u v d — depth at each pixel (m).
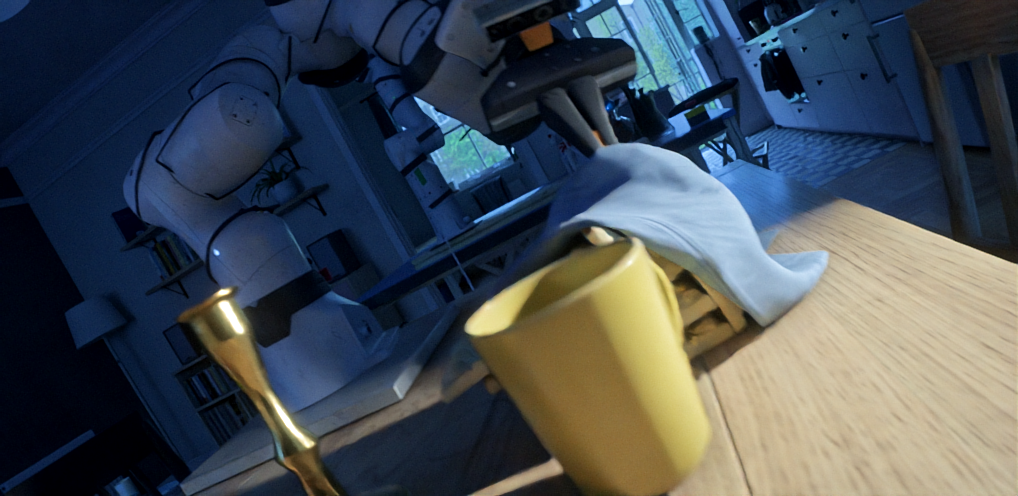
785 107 5.235
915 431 0.210
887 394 0.239
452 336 0.790
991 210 1.971
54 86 3.781
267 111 0.704
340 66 0.959
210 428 3.987
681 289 0.387
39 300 4.036
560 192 0.471
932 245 0.335
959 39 0.577
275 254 0.736
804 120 4.874
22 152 4.175
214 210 0.758
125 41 3.751
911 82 2.790
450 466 0.405
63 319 4.146
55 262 4.282
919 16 0.615
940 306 0.275
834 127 4.238
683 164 0.426
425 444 0.468
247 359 0.357
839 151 3.845
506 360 0.245
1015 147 0.561
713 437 0.280
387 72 2.252
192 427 4.466
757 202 0.634
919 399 0.225
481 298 0.942
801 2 3.727
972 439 0.192
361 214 3.849
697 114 2.053
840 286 0.353
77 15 3.207
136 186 0.734
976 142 2.480
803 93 4.534
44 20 3.082
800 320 0.341
